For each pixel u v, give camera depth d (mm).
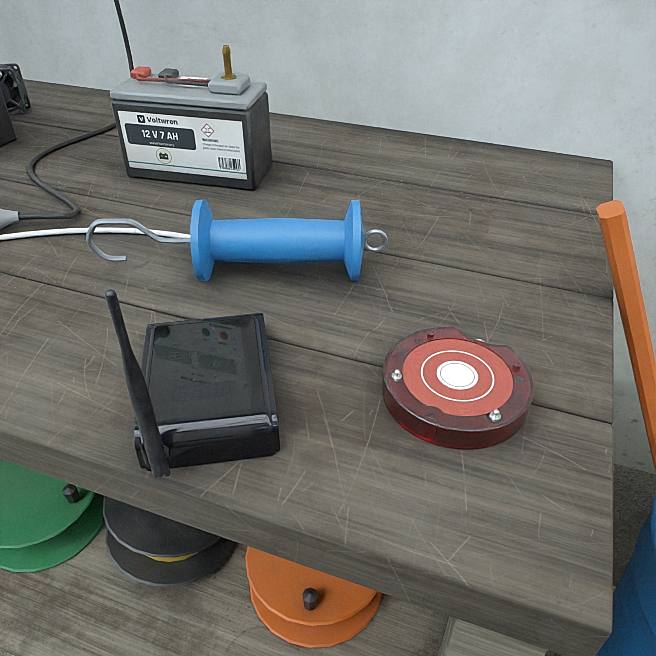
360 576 343
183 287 510
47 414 400
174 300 496
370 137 756
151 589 1015
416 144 740
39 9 852
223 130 605
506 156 714
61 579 1028
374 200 629
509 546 327
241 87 595
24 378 426
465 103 728
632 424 935
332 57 750
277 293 503
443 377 401
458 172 680
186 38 802
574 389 418
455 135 757
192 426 356
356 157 710
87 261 540
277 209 613
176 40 809
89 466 377
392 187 651
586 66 659
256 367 397
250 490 354
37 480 1084
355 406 406
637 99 661
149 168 653
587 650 308
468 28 677
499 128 732
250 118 594
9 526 1012
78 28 849
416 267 533
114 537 1042
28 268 531
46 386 420
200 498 353
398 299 497
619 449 975
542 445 380
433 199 631
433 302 494
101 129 762
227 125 600
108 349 449
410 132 768
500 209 615
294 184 656
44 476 1090
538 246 561
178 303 493
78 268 531
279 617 974
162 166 648
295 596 922
